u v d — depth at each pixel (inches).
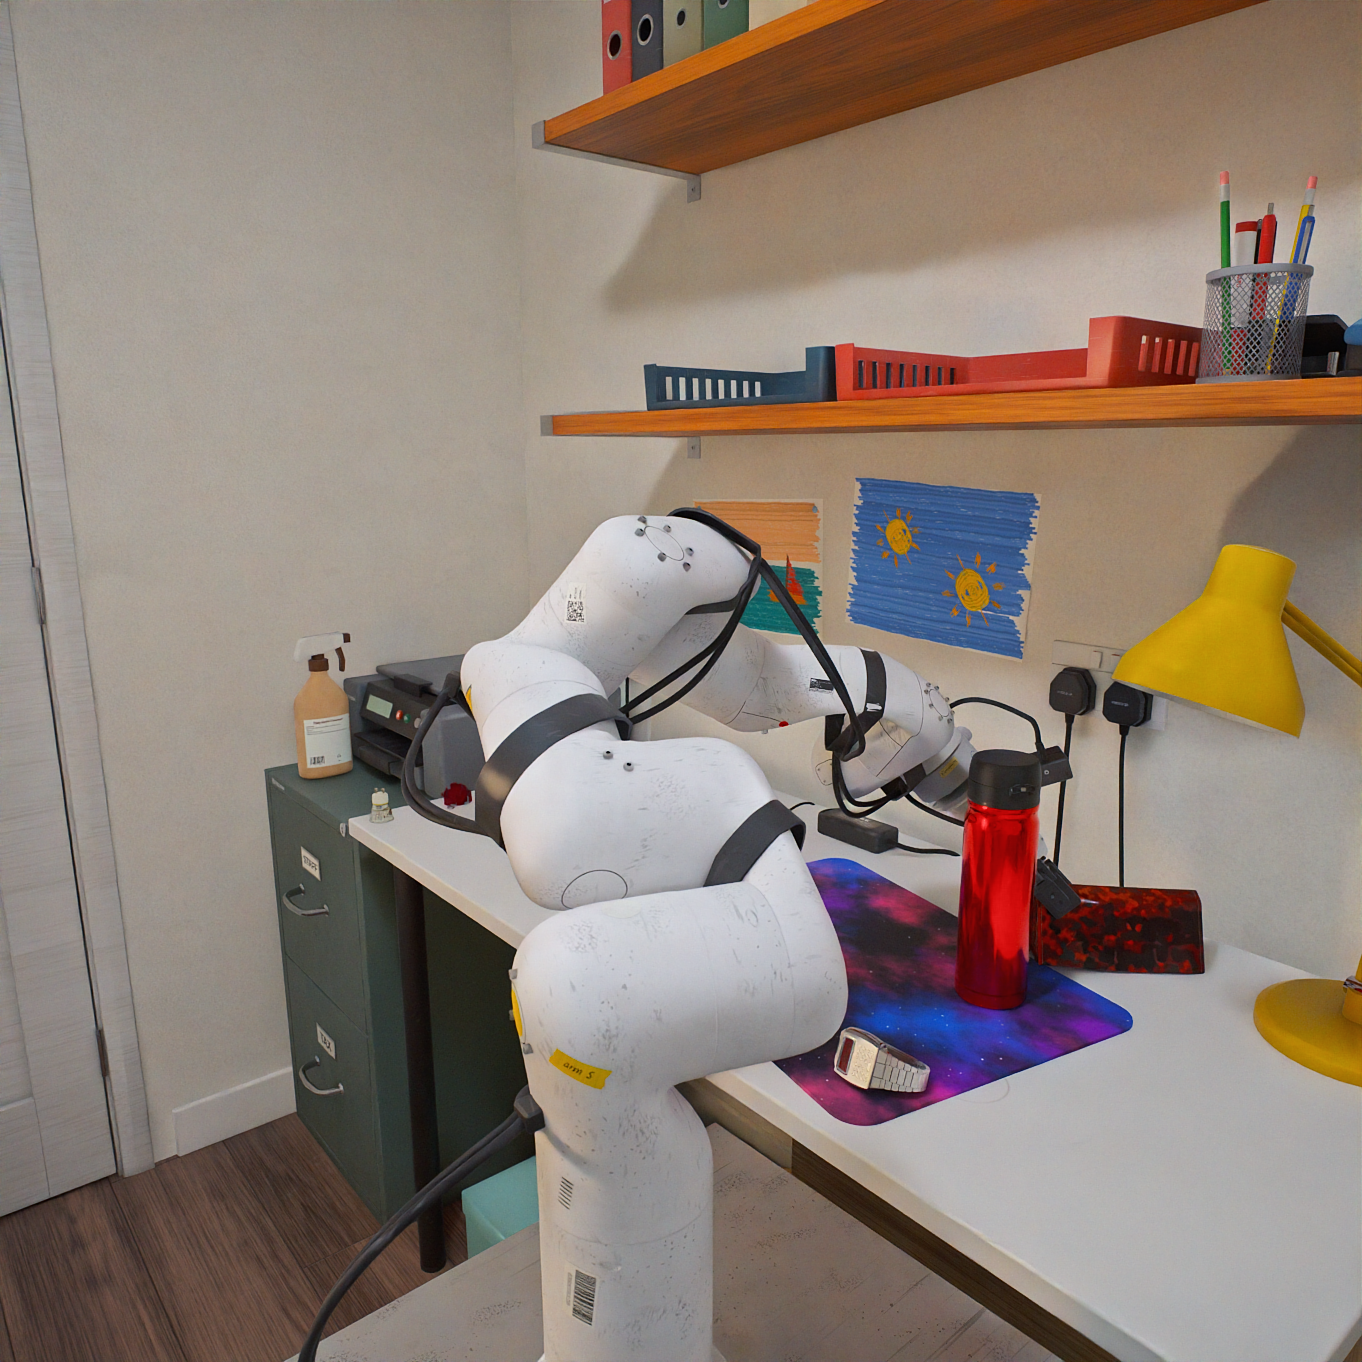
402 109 74.09
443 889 51.10
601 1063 19.45
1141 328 36.31
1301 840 43.13
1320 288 39.77
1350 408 29.73
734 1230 29.38
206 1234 68.40
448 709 67.11
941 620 55.45
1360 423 38.26
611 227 72.33
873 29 42.39
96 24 61.80
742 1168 31.94
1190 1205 28.91
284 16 68.21
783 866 22.26
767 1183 31.27
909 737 36.63
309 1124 78.49
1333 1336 24.55
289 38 68.63
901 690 35.94
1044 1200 29.14
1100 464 47.56
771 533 64.38
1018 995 38.77
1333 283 39.41
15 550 63.77
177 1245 67.43
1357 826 41.42
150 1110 74.54
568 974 19.67
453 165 77.15
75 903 69.23
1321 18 38.46
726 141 57.77
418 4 73.56
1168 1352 24.15
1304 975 41.62
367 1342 25.65
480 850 55.01
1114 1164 30.60
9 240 60.51
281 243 70.48
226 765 73.95
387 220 74.75
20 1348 59.52
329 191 71.88
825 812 57.31
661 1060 19.92
